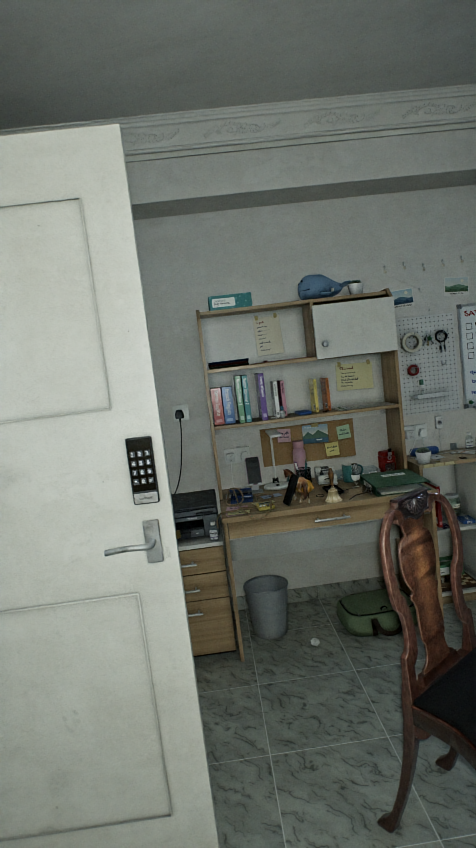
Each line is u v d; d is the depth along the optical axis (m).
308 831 1.602
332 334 2.740
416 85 2.477
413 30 2.038
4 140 1.272
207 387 2.749
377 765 1.828
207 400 2.756
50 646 1.412
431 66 2.321
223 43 1.981
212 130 2.554
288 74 2.252
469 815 1.587
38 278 1.311
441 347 2.996
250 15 1.839
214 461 3.038
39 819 1.463
